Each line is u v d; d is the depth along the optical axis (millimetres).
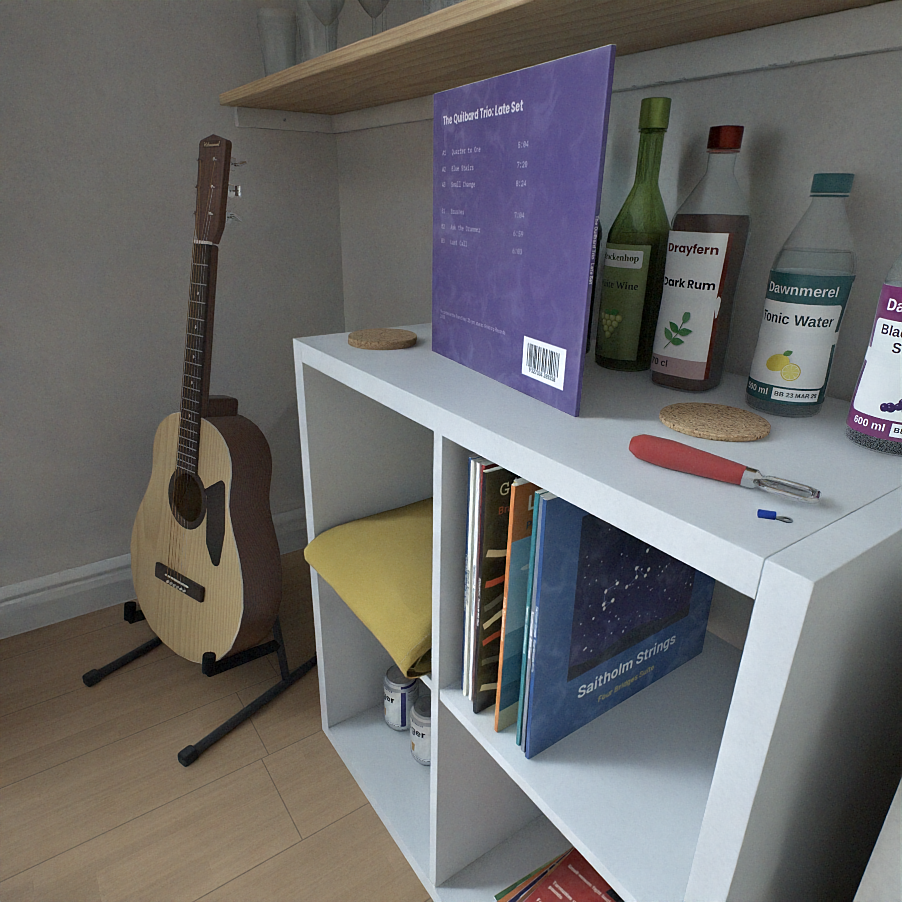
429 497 1158
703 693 785
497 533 668
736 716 421
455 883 929
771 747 407
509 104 630
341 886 951
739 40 708
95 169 1292
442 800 863
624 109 870
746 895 488
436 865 905
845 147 662
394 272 1456
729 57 721
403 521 1033
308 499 1028
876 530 416
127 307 1406
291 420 1723
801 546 395
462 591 751
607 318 775
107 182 1311
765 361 626
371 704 1244
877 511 441
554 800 642
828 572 368
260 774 1133
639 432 584
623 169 891
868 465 519
